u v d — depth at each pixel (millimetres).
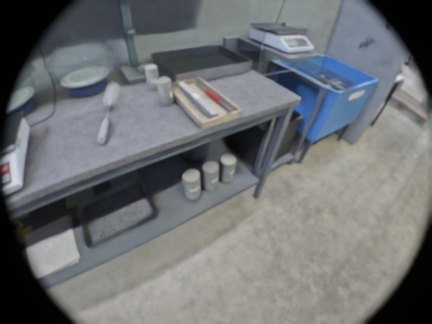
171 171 1350
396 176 1761
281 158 1662
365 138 2172
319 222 1383
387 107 2854
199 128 651
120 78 897
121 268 1084
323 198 1536
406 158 1976
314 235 1310
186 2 954
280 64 1452
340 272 1132
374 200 1543
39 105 713
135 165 612
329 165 1809
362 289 1050
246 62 969
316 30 1623
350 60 1725
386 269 1130
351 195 1570
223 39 1192
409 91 3650
